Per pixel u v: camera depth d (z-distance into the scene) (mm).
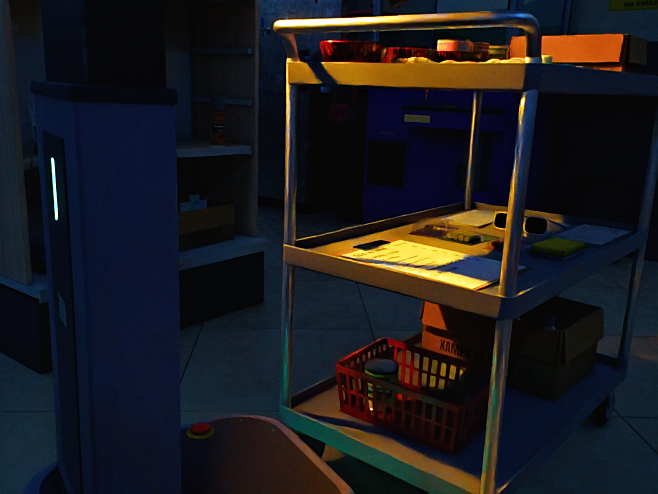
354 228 1511
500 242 1442
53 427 1628
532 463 1245
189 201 2589
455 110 3182
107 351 740
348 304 2599
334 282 2885
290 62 1229
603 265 1377
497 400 1076
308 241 1389
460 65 1015
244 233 2565
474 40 3858
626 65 1442
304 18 4430
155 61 709
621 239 1586
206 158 2632
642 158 3427
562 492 1440
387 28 1022
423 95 3447
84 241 701
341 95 4015
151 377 774
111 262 719
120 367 752
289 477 1024
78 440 815
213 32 2487
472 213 1827
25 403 1742
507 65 968
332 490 996
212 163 2615
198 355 2068
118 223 713
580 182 3507
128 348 752
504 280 1030
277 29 1161
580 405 1510
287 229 1311
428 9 4047
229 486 997
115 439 769
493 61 1146
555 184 3728
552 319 1536
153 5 696
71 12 695
